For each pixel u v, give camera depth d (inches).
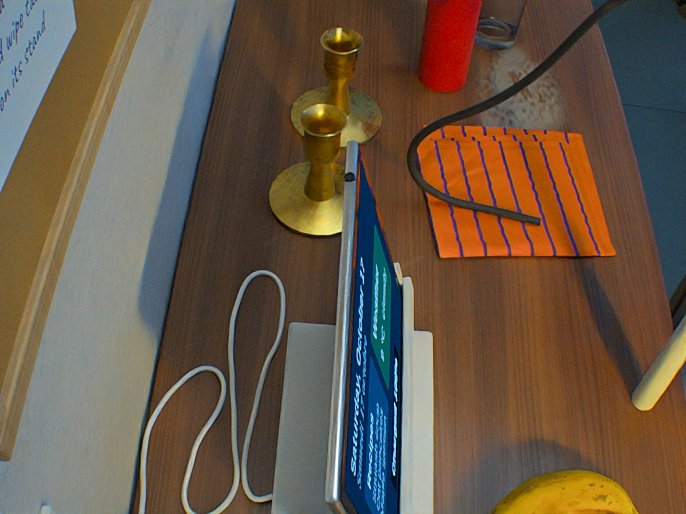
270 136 32.88
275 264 29.08
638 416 26.00
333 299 28.31
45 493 15.76
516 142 33.13
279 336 27.13
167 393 25.63
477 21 32.78
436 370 26.82
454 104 34.61
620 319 28.35
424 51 34.02
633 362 27.28
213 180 31.32
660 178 78.41
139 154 22.58
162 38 23.98
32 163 12.81
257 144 32.58
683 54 91.51
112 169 19.85
